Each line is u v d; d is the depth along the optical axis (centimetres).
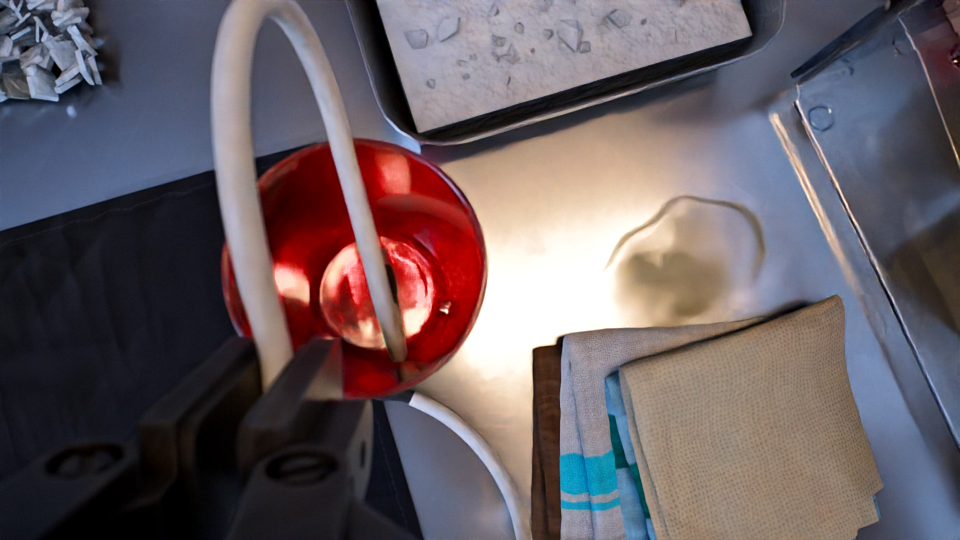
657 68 28.0
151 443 9.1
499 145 28.8
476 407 27.7
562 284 28.4
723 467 26.3
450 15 26.8
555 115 26.9
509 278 28.3
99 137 28.0
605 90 28.8
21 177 27.6
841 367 28.0
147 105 28.2
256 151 28.3
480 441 26.7
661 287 28.5
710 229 28.9
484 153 28.7
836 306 27.2
